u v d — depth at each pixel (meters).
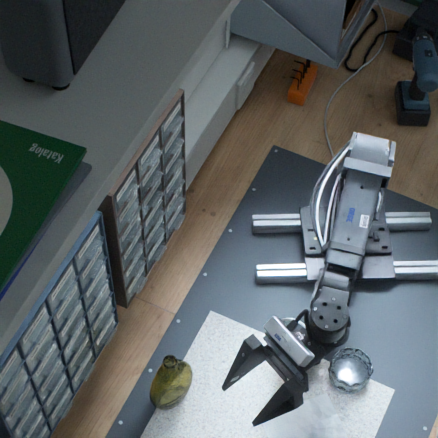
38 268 0.872
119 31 1.021
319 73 2.170
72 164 0.904
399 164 2.041
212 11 1.036
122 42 1.012
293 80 2.107
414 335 1.833
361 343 1.824
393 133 2.083
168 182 1.476
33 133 0.923
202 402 1.764
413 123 2.079
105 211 1.306
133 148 0.953
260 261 1.913
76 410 1.761
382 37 2.232
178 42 1.012
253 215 1.931
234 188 2.006
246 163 2.039
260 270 1.873
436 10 2.116
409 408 1.759
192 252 1.928
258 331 1.836
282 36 1.831
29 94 0.976
